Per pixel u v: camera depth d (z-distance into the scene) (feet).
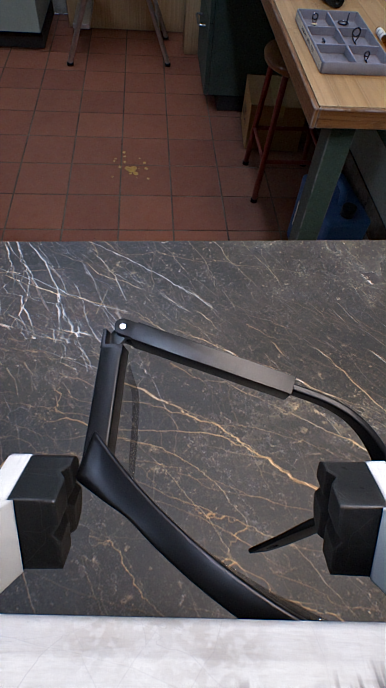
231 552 1.100
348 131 2.314
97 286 1.558
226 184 6.341
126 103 7.401
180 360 0.420
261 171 5.805
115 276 1.590
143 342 0.408
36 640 0.184
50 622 0.193
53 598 1.020
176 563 0.302
